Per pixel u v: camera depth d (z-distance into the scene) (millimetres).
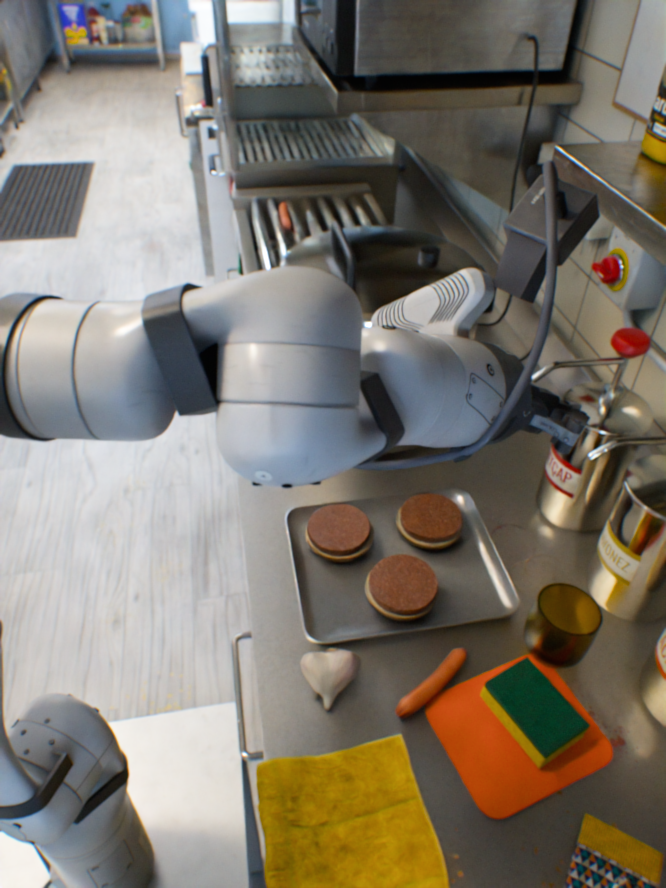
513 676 788
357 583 925
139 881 756
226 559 2080
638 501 778
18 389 308
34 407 312
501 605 900
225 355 309
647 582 829
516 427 473
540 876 665
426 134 1182
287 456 300
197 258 3649
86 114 5642
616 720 787
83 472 2366
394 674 826
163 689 1752
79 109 5748
